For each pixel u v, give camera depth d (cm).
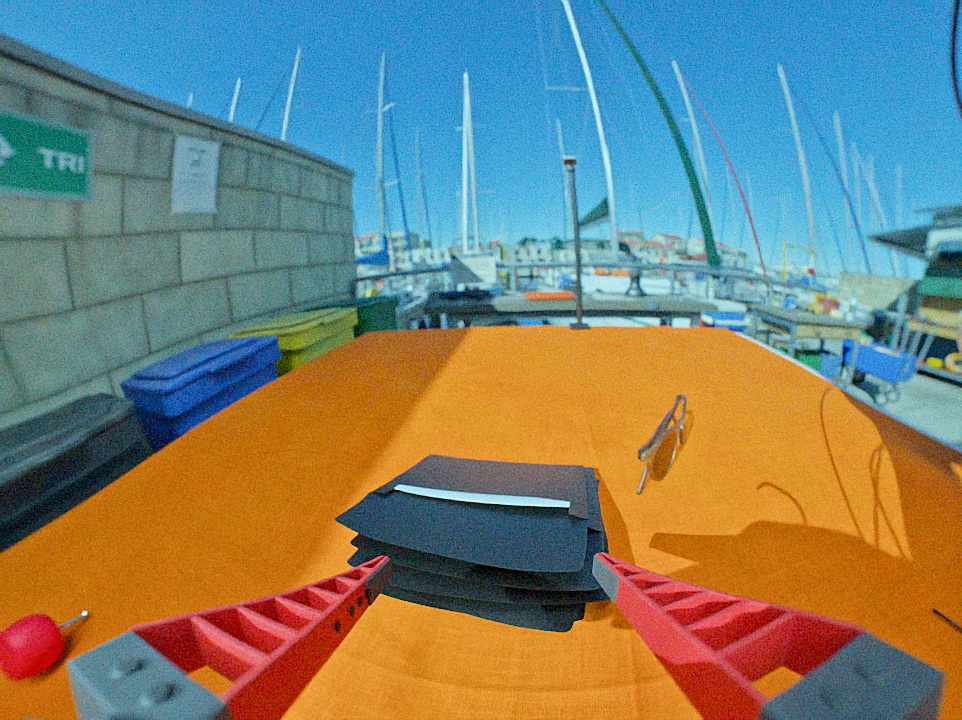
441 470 27.5
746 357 54.6
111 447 24.1
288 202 148.2
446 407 45.2
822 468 16.6
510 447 34.0
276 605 5.6
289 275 160.2
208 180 82.6
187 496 21.5
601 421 37.5
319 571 17.2
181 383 44.9
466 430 38.4
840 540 8.8
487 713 7.7
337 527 22.2
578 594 13.3
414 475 26.0
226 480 26.1
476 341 82.7
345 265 227.2
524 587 13.2
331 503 25.2
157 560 11.9
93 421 22.1
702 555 15.1
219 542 17.0
